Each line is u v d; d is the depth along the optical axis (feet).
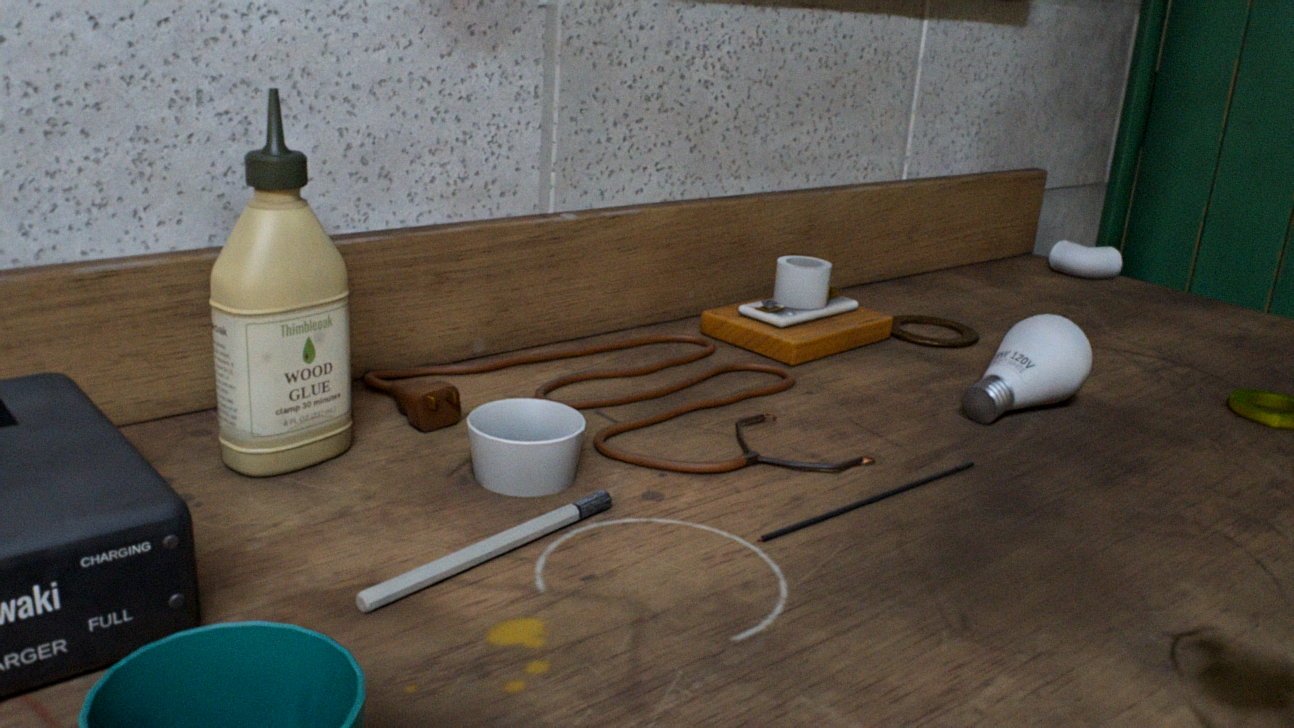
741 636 1.434
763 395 2.294
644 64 2.548
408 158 2.221
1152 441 2.203
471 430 1.779
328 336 1.777
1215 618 1.553
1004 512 1.843
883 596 1.556
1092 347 2.808
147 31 1.822
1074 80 3.852
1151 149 4.276
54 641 1.199
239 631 1.034
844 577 1.600
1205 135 4.103
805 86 2.933
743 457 1.936
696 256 2.746
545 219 2.408
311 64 2.029
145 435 1.895
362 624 1.398
